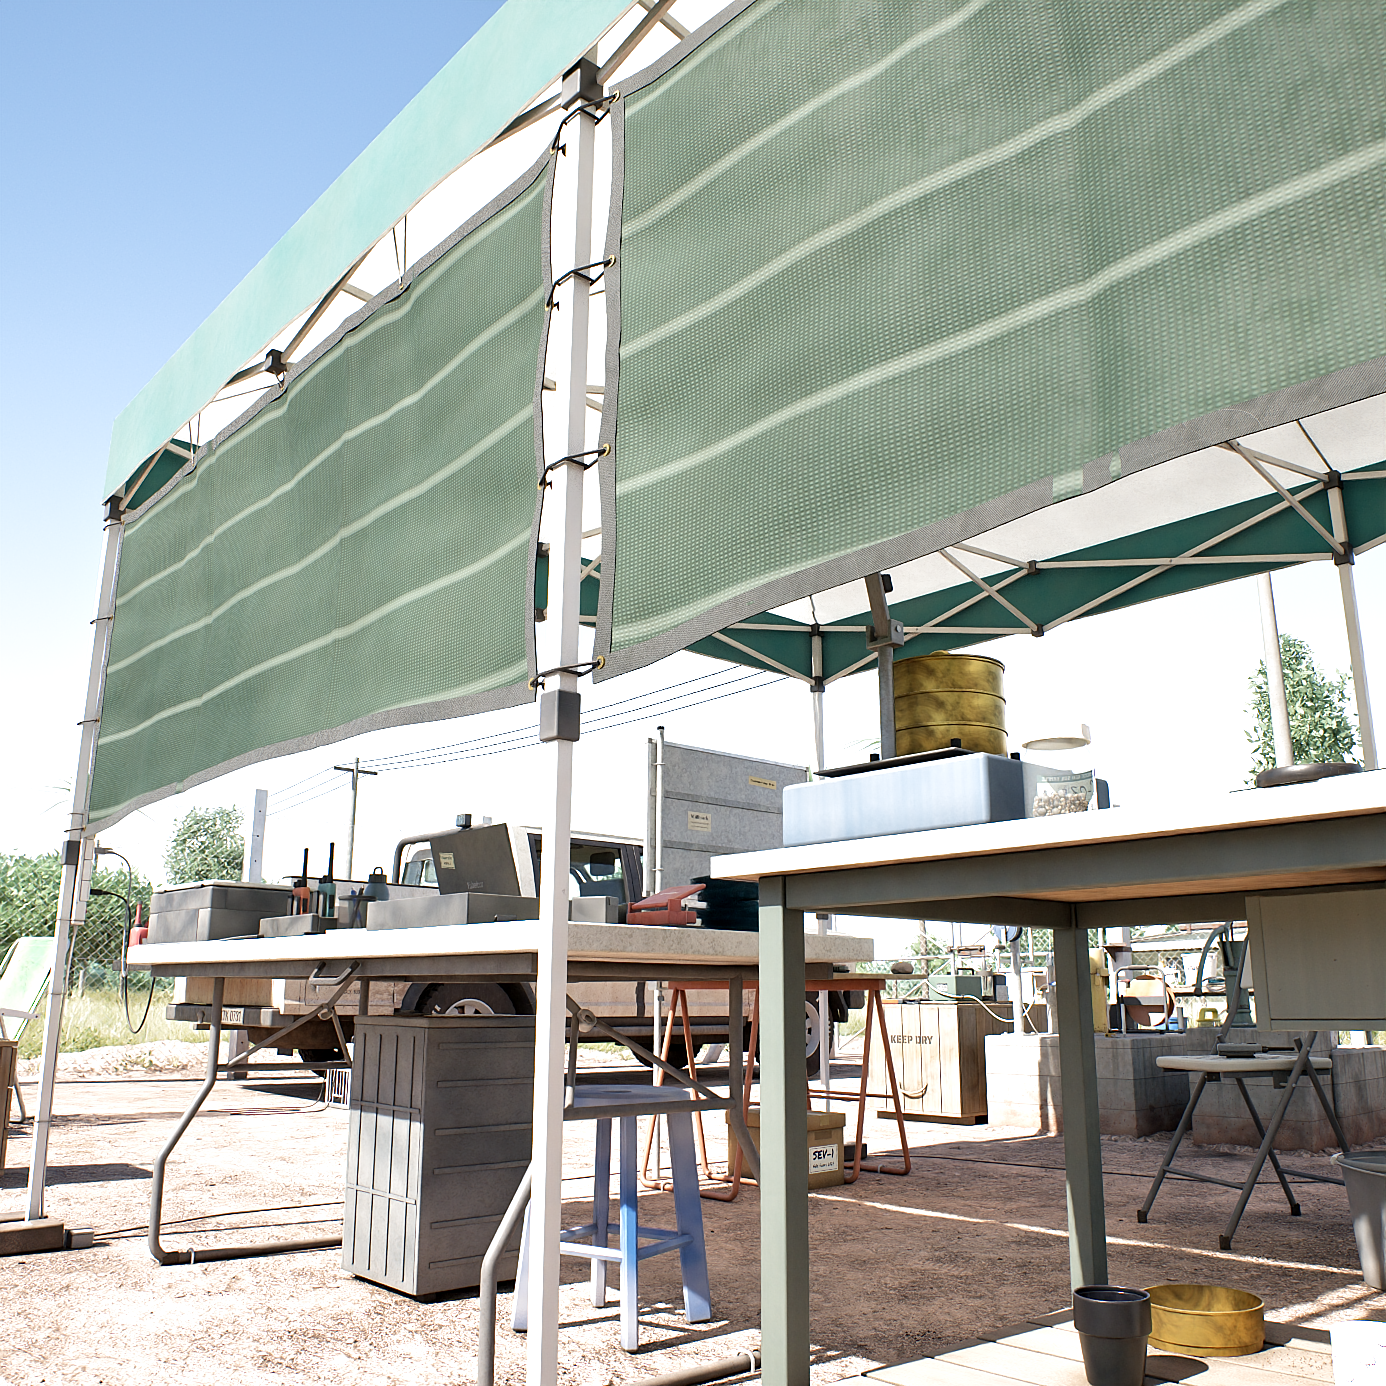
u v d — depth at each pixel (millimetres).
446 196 2664
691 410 1532
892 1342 2233
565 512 1635
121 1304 2415
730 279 1500
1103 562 4367
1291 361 947
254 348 2657
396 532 2115
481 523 1900
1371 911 1146
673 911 1993
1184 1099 5674
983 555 4397
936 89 1304
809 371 1364
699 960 2154
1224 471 3953
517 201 1959
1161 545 4253
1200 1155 4842
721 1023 9170
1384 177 923
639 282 1642
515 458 1819
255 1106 6810
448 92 2122
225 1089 7945
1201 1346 1409
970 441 1192
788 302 1414
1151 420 1027
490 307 1954
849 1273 2807
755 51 1534
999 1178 4296
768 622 5259
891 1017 6489
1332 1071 4957
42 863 49601
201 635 2820
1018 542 4566
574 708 1580
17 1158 4450
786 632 5323
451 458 2001
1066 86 1193
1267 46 1020
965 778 1293
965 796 1289
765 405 1417
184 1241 3058
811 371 1362
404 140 2232
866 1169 4500
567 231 1756
